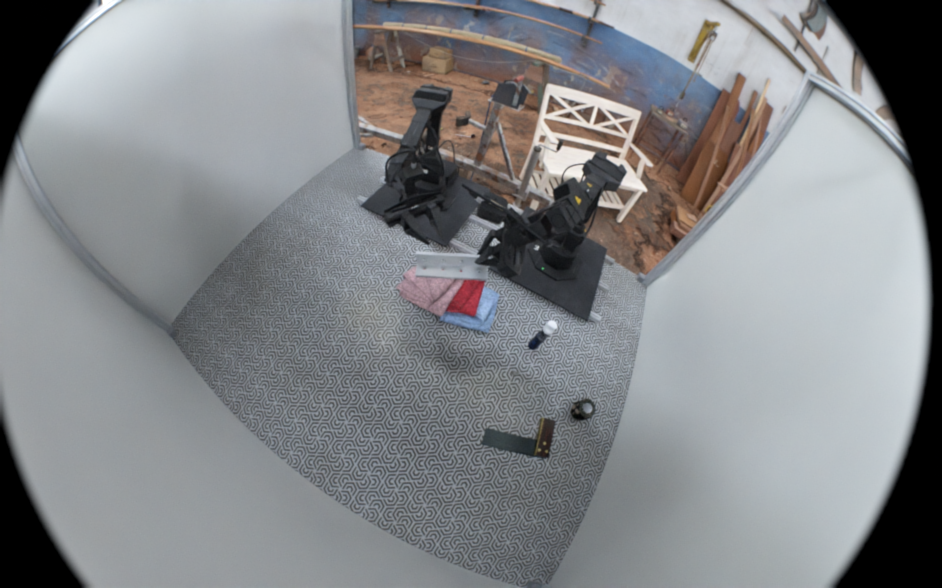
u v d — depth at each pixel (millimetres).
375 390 760
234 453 436
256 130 738
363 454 672
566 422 774
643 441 615
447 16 3084
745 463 277
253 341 767
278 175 951
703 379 511
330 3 602
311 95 854
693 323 649
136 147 361
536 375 836
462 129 2843
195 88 435
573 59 2949
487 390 799
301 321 823
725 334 496
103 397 173
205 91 473
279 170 941
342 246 974
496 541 594
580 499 664
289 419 681
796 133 294
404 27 3031
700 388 507
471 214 1090
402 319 872
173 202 575
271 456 586
